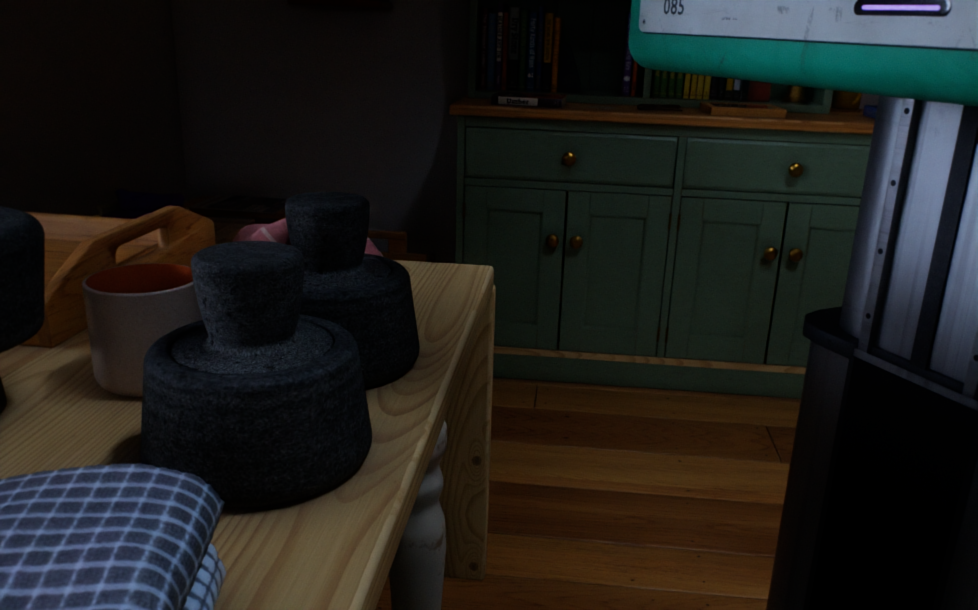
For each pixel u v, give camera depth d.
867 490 0.789
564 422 2.319
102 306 0.584
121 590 0.307
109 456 0.532
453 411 1.044
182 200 2.151
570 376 2.562
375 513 0.482
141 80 2.605
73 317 0.717
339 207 0.622
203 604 0.367
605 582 1.663
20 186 2.072
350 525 0.470
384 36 2.717
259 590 0.415
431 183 2.858
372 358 0.631
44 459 0.526
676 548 1.783
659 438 2.249
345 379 0.498
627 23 2.454
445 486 1.080
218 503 0.394
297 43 2.751
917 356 0.736
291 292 0.490
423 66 2.736
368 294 0.621
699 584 1.668
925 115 0.705
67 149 2.252
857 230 0.793
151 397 0.479
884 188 0.749
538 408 2.400
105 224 0.969
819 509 0.846
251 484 0.470
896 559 0.768
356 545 0.453
